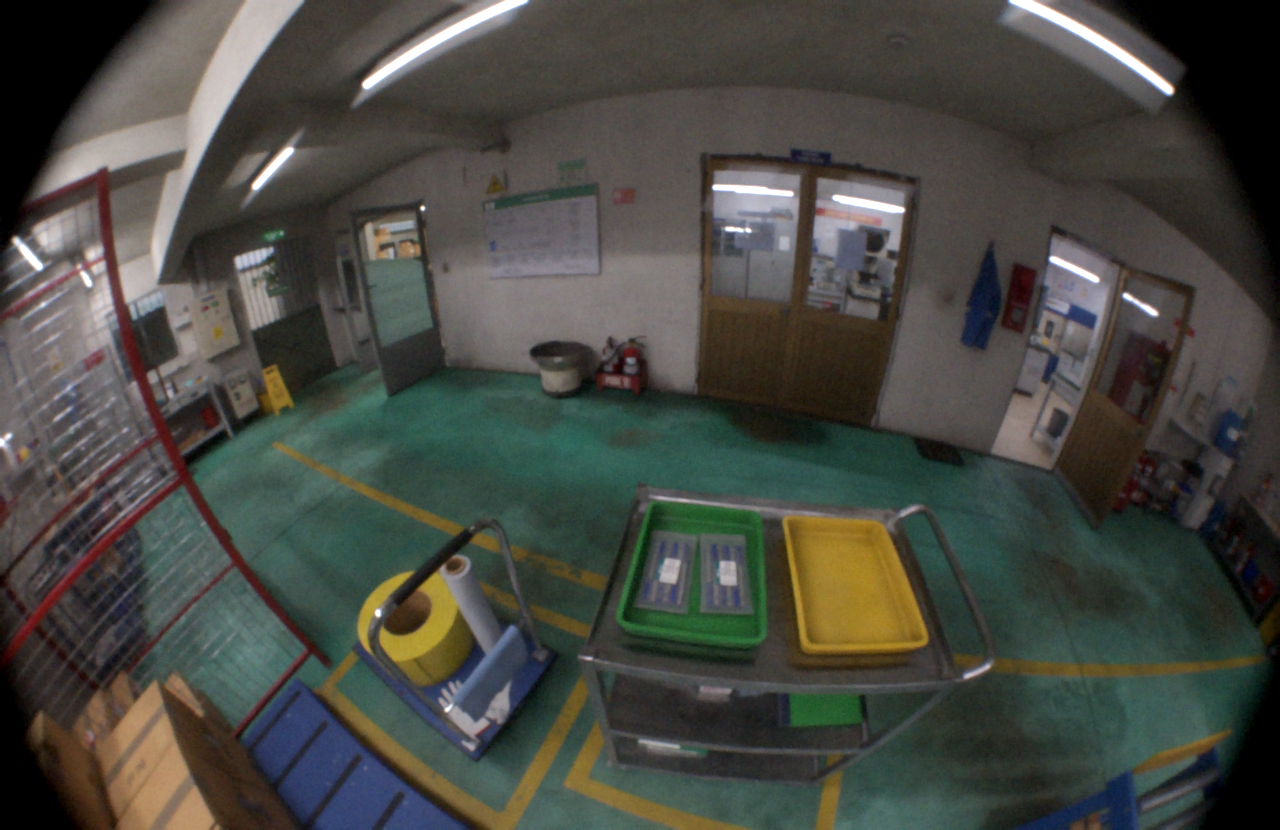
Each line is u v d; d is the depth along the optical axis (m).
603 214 2.817
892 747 0.961
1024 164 1.315
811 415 3.106
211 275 2.547
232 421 3.362
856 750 0.627
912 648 0.503
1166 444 1.441
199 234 2.151
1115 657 0.858
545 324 3.593
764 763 0.909
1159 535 1.378
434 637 1.069
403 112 1.704
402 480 2.380
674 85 1.970
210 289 2.600
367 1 0.344
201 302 2.457
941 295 2.165
